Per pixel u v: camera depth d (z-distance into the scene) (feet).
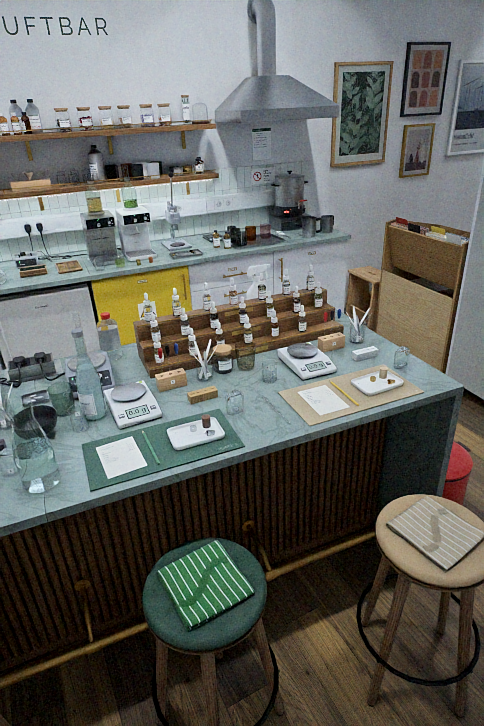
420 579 4.175
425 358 11.183
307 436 4.551
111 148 10.250
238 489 5.961
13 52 8.983
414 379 5.320
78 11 9.105
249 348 5.941
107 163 10.392
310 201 12.666
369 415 4.769
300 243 10.720
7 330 9.157
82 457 4.361
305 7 10.632
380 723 5.051
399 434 6.276
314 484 6.421
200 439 4.480
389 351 5.933
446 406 5.353
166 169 10.918
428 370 5.481
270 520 6.418
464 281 9.630
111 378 5.347
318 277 11.408
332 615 6.134
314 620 6.085
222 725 5.097
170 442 4.481
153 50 9.847
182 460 4.244
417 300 11.002
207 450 4.353
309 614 6.159
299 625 6.035
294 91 10.201
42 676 5.619
